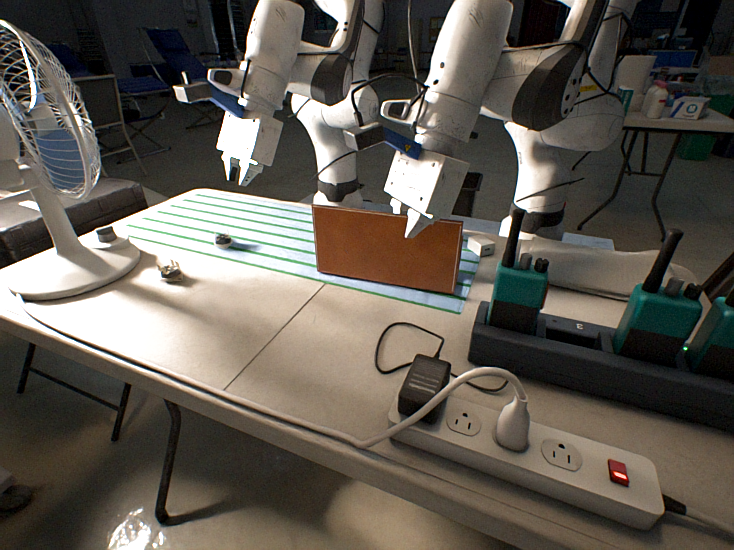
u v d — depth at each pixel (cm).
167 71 959.1
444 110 50.6
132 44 913.2
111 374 54.6
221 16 730.5
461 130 51.8
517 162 400.7
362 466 39.9
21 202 101.3
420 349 53.4
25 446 123.3
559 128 77.0
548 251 73.0
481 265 73.1
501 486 37.0
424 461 39.3
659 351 42.8
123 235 77.3
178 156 433.4
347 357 52.2
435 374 40.7
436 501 37.7
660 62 523.7
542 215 87.5
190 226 89.5
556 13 1168.7
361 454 40.2
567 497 34.8
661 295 40.7
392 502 107.4
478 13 47.0
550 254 72.0
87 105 311.5
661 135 504.8
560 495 35.0
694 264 218.2
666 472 38.0
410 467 38.9
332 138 104.7
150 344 54.8
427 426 39.0
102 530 101.9
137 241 83.2
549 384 47.8
